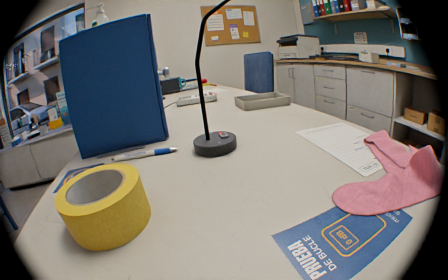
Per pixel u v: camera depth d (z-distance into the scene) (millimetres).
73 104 385
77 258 155
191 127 547
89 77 378
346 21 1693
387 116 1194
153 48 402
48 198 268
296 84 2340
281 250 160
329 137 371
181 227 206
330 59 1691
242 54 2560
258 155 345
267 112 598
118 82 403
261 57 1585
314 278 122
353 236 149
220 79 2599
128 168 240
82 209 162
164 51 2298
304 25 2432
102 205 169
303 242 162
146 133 457
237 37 2452
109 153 435
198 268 154
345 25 1735
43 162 1779
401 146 263
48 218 215
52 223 206
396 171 214
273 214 208
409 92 1137
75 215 153
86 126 410
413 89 1140
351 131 384
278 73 2667
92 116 408
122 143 448
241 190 259
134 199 196
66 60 346
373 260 115
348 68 1474
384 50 1321
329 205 201
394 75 1022
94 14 1857
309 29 2368
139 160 386
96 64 374
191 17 2232
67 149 1843
